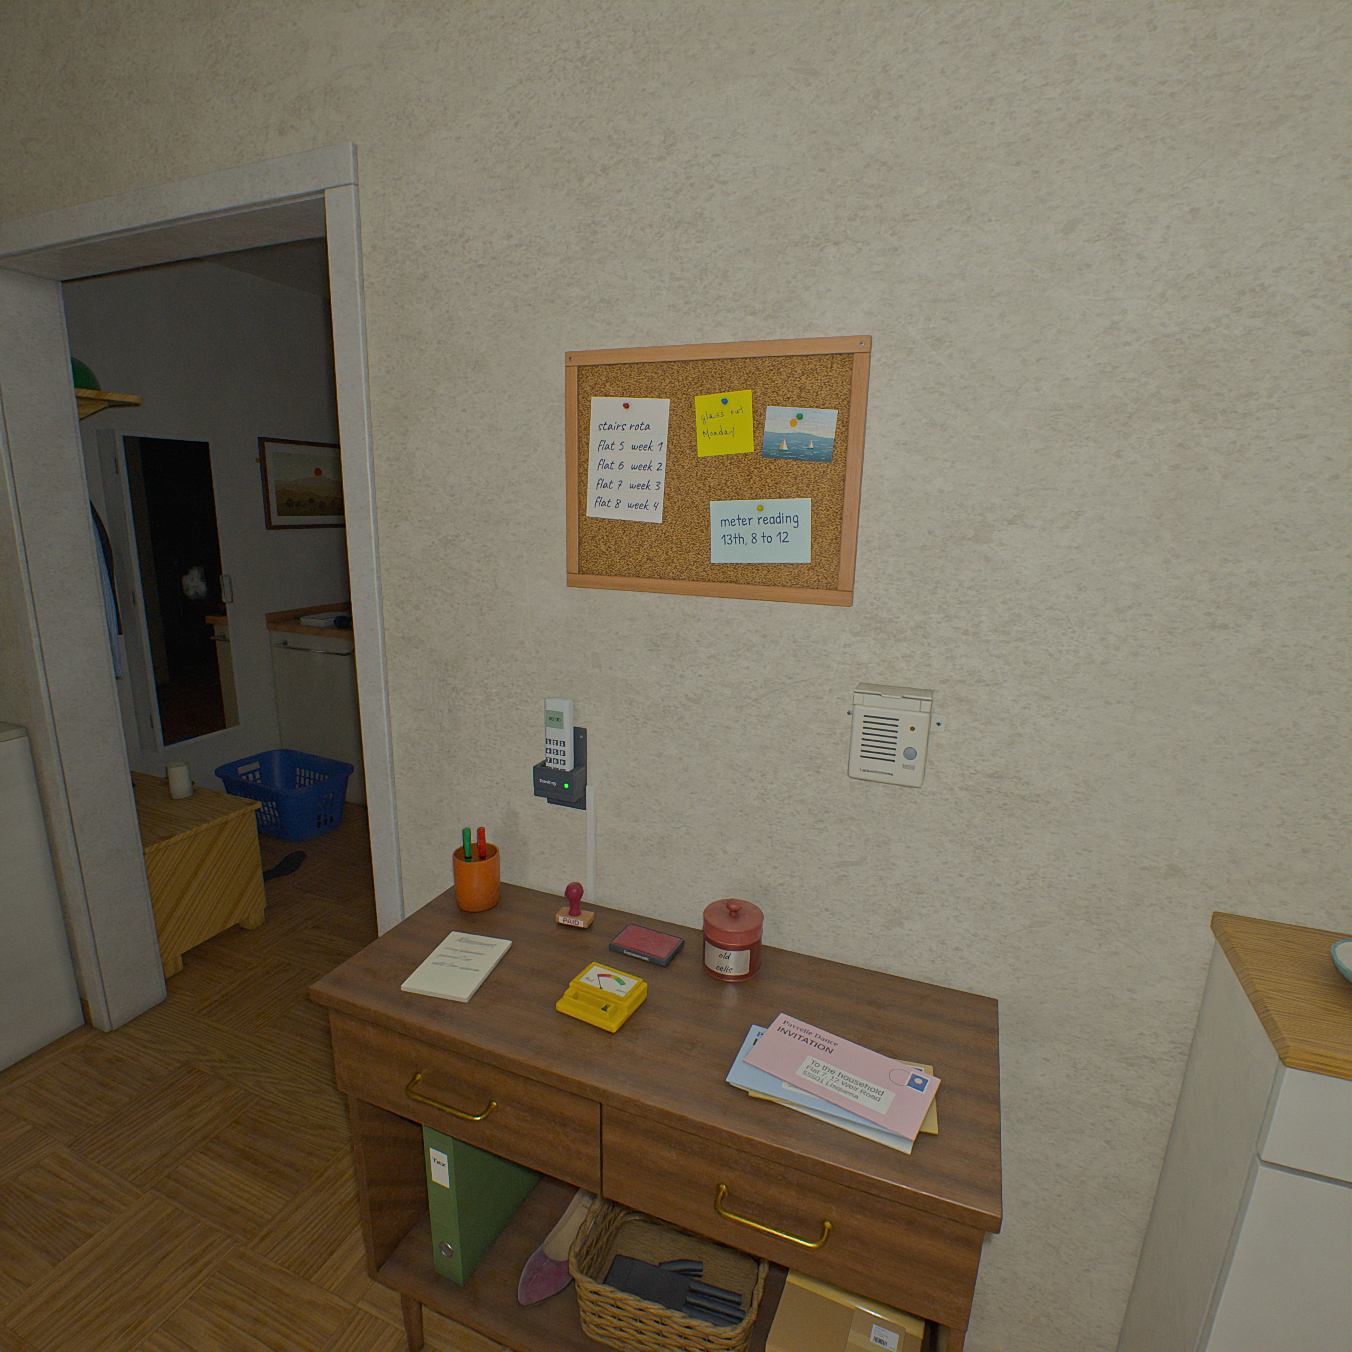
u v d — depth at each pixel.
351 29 1.166
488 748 1.358
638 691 1.219
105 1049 2.000
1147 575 0.920
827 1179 0.832
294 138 1.247
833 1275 0.857
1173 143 0.821
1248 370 0.839
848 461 1.009
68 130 1.439
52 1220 1.509
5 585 1.826
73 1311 1.336
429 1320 1.357
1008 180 0.887
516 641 1.287
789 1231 0.867
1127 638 0.942
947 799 1.069
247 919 2.581
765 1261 1.134
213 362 3.272
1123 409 0.893
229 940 2.525
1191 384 0.862
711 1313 1.164
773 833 1.182
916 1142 0.831
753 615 1.120
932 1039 0.997
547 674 1.277
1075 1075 1.081
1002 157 0.884
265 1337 1.314
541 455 1.196
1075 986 1.055
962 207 0.911
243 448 3.458
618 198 1.066
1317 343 0.810
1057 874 1.033
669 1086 0.906
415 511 1.310
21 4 1.420
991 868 1.066
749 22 0.955
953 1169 0.796
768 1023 1.023
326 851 3.190
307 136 1.236
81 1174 1.620
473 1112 1.025
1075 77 0.841
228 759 3.560
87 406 1.978
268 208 1.301
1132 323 0.871
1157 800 0.967
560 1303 1.193
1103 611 0.946
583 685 1.255
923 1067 0.936
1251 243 0.814
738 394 1.049
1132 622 0.936
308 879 2.951
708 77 0.987
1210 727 0.927
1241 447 0.857
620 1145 0.937
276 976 2.344
